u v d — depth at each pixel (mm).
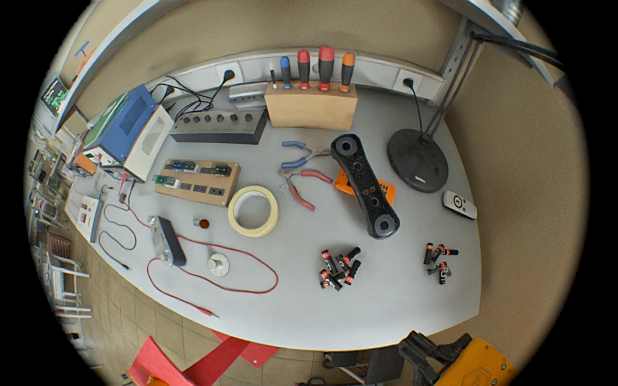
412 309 249
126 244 302
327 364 692
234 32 352
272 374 650
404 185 368
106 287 741
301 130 440
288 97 351
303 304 271
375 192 286
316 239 324
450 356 71
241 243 322
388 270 291
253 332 242
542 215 116
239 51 419
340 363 569
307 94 342
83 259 790
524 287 114
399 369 390
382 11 266
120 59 280
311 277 293
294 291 282
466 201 322
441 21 224
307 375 652
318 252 313
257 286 285
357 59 388
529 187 167
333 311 263
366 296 272
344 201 356
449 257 287
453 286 255
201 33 330
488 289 240
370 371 409
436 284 265
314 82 364
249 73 450
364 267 297
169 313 791
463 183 365
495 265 245
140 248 302
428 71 373
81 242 892
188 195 340
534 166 148
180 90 474
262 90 416
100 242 290
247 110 411
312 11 301
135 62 333
